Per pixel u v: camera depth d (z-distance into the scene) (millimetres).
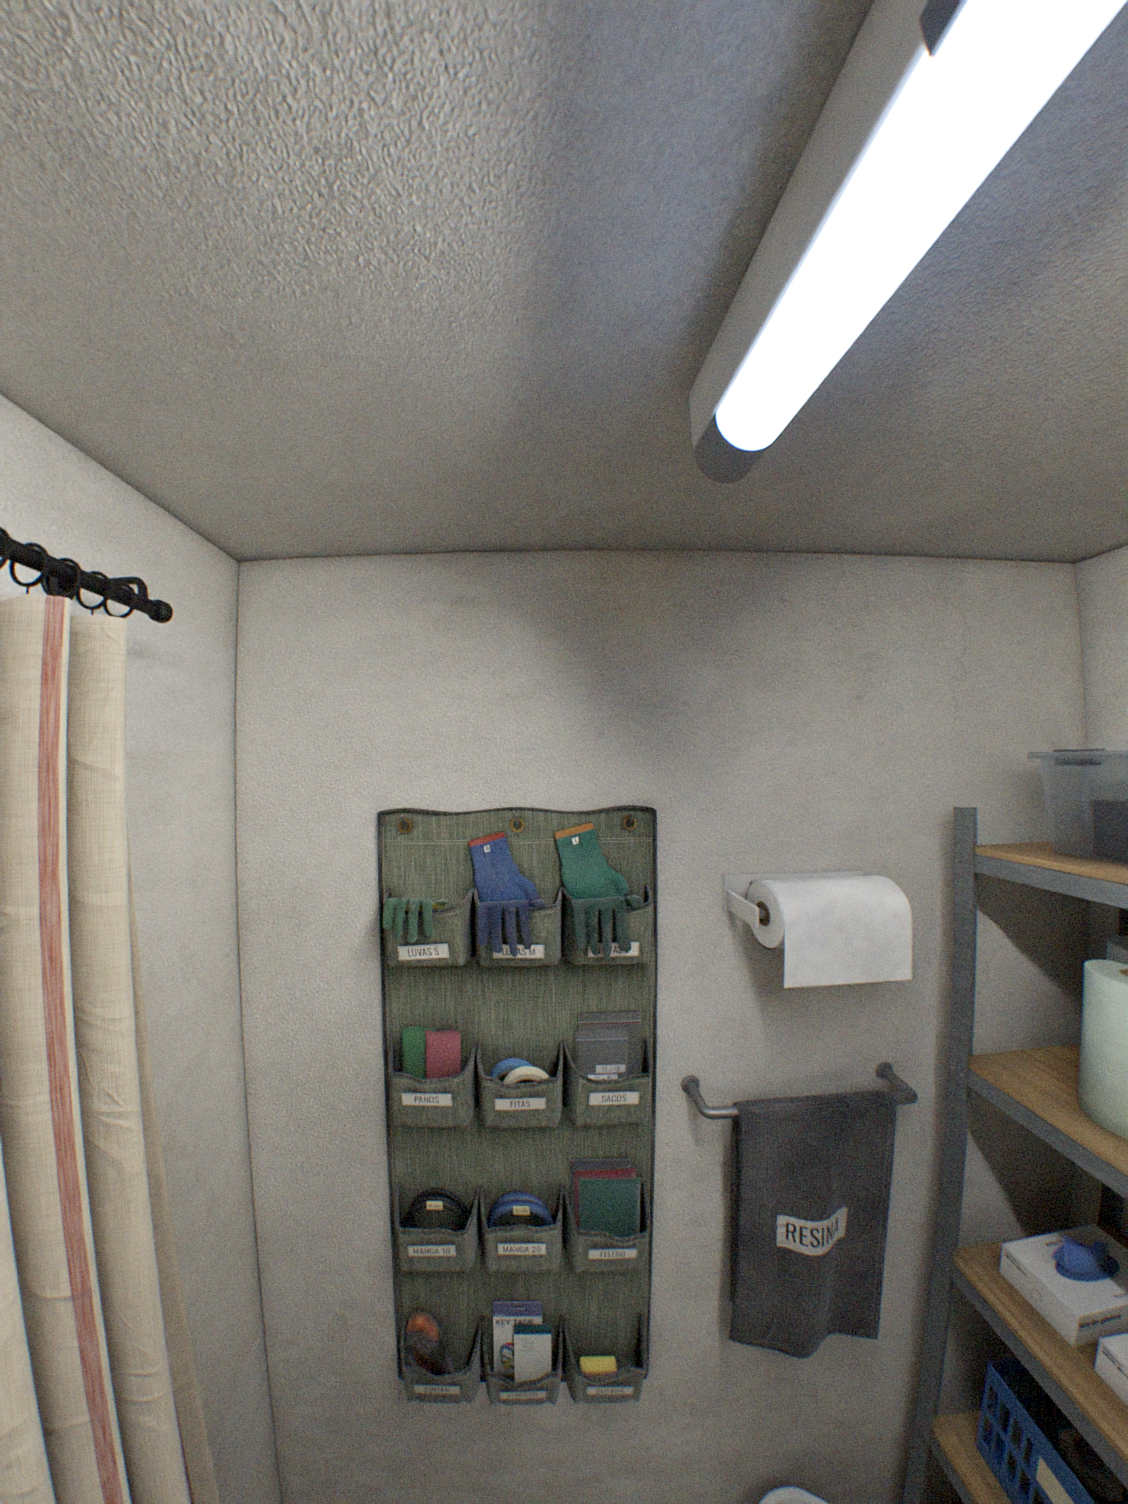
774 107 215
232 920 763
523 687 778
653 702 774
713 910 764
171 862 625
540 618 780
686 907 765
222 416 447
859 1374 736
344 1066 765
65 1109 301
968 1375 732
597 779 772
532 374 411
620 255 301
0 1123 290
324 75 203
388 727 779
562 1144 748
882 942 619
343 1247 756
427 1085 674
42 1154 291
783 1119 670
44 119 207
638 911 681
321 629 784
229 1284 676
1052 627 769
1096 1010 533
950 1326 736
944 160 171
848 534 712
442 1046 722
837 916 623
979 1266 640
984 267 289
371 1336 750
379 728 779
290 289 320
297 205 264
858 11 176
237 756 781
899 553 773
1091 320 318
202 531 682
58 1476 280
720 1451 735
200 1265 616
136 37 182
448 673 780
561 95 215
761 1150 666
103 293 308
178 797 643
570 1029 753
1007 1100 601
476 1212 720
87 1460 285
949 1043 752
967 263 288
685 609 778
